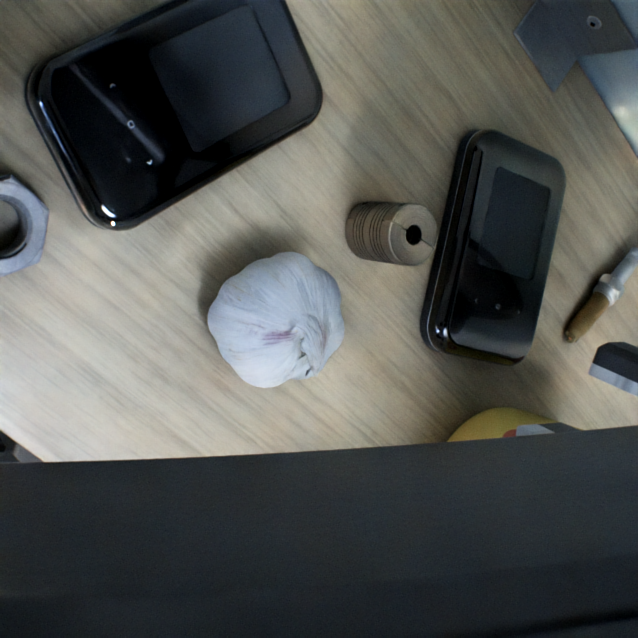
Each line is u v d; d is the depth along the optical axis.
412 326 0.363
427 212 0.320
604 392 0.448
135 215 0.271
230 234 0.308
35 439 0.272
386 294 0.353
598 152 0.425
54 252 0.271
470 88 0.369
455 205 0.360
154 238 0.291
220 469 0.055
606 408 0.451
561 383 0.425
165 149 0.274
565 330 0.423
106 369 0.285
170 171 0.276
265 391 0.324
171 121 0.274
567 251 0.418
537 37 0.388
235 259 0.311
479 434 0.367
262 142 0.295
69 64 0.252
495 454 0.056
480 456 0.056
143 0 0.279
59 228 0.271
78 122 0.256
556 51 0.397
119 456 0.291
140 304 0.290
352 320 0.344
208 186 0.301
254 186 0.312
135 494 0.050
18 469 0.055
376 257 0.327
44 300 0.270
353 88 0.333
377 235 0.317
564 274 0.418
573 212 0.417
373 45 0.337
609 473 0.050
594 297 0.422
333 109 0.329
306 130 0.323
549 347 0.417
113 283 0.284
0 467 0.055
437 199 0.364
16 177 0.261
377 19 0.336
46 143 0.263
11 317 0.264
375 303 0.350
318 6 0.320
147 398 0.295
